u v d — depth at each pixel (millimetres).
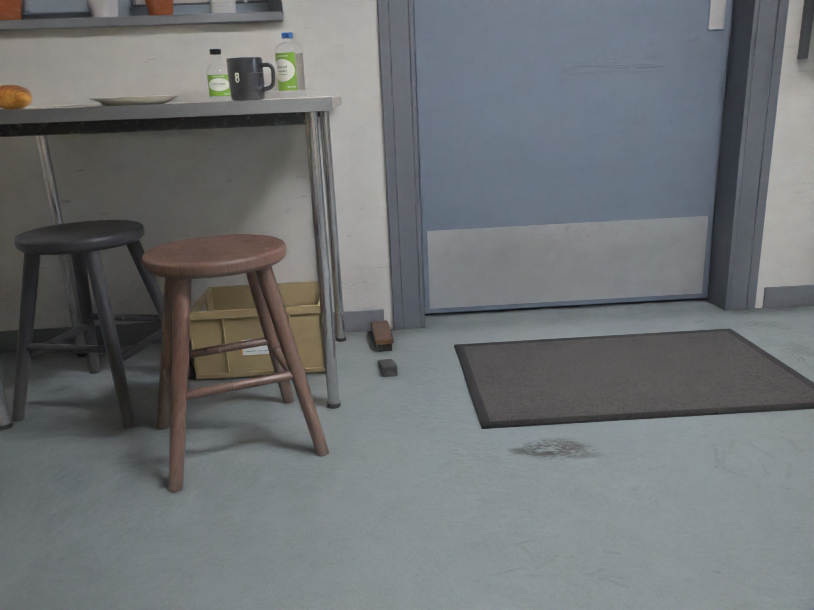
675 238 2393
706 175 2338
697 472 1405
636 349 2039
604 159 2304
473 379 1880
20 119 1489
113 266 2214
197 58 2053
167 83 2068
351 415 1716
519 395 1771
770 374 1832
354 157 2157
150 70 2056
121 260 2210
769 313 2312
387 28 2045
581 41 2195
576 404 1709
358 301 2290
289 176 2163
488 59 2195
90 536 1288
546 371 1911
